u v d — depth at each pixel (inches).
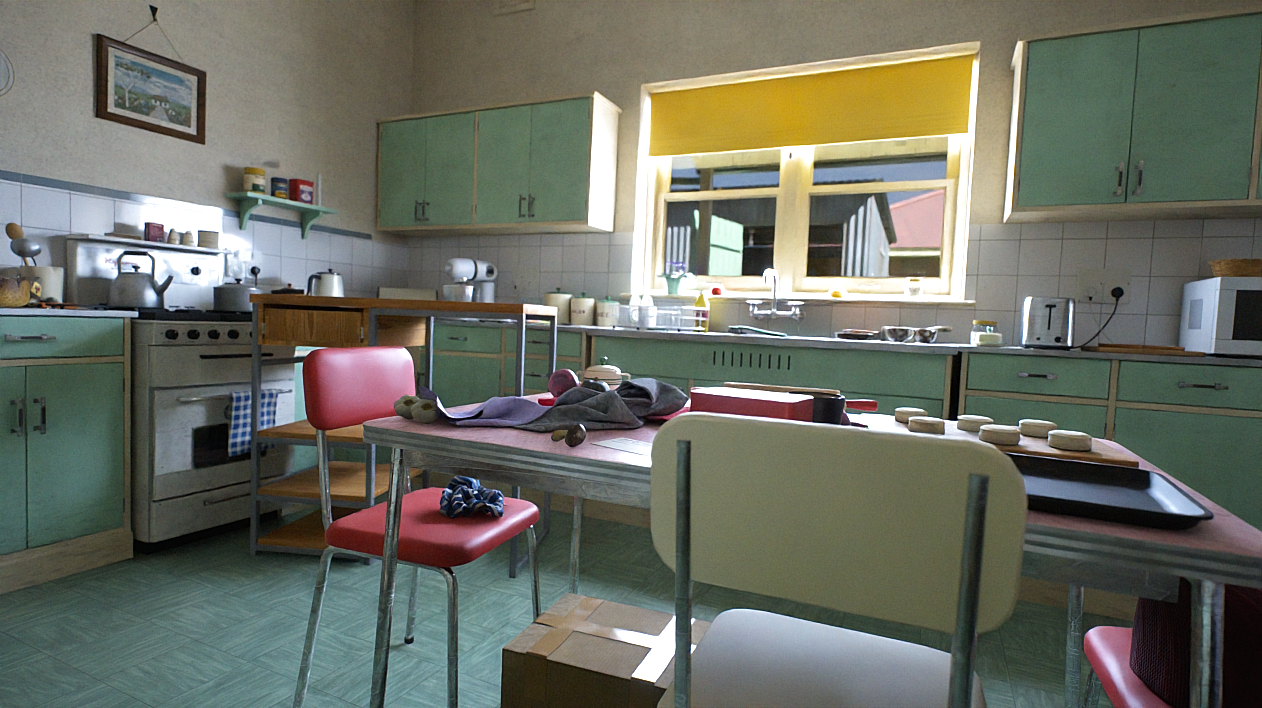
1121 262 100.81
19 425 79.12
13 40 92.75
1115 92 91.56
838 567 25.25
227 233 121.81
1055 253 104.48
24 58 93.97
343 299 91.70
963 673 23.70
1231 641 31.13
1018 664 72.90
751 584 26.83
